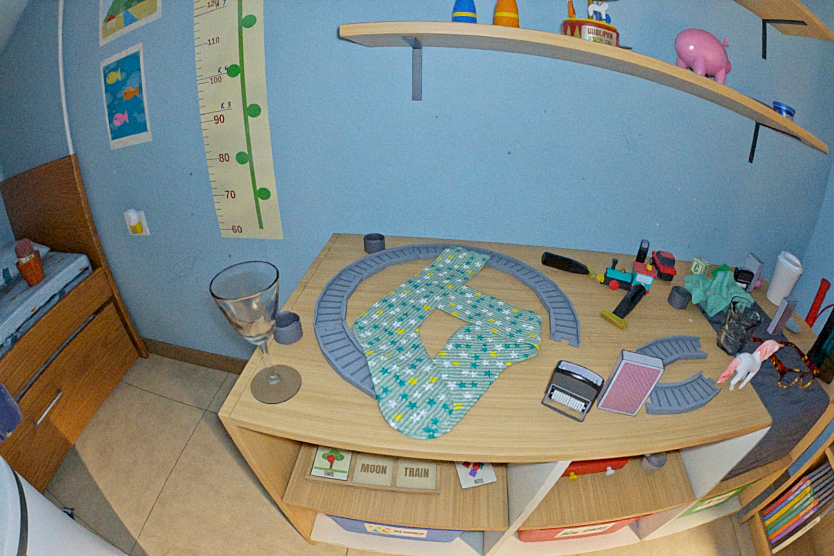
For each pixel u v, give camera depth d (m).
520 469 0.500
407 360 0.474
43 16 0.494
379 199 0.792
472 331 0.529
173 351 1.200
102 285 0.966
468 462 0.598
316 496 0.537
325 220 0.835
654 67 0.388
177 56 0.633
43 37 0.542
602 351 0.486
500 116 0.662
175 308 1.076
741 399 0.356
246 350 1.126
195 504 0.736
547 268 0.706
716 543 0.519
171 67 0.649
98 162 0.803
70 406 0.768
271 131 0.729
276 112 0.705
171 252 0.948
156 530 0.629
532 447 0.354
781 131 0.431
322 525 0.685
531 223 0.776
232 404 0.399
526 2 0.525
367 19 0.583
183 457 0.863
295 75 0.657
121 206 0.880
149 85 0.673
